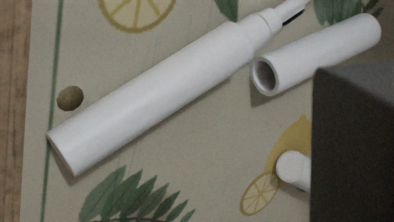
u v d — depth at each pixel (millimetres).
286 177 207
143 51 137
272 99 189
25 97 122
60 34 118
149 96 129
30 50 115
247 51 142
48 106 126
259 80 171
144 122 130
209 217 203
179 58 135
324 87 53
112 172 153
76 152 121
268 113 192
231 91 170
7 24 109
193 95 137
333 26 179
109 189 157
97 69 130
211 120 172
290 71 161
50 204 144
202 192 191
